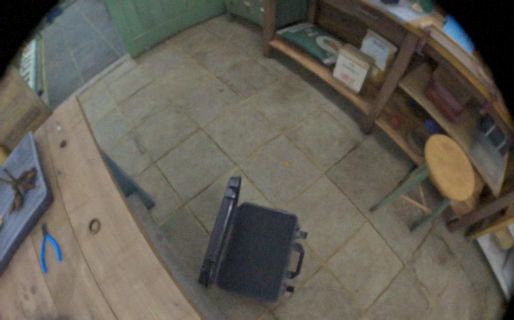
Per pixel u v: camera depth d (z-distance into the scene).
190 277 0.969
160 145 1.463
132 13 1.412
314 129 1.451
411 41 0.709
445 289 1.087
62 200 0.491
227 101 1.550
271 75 1.623
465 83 0.614
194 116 1.521
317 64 1.431
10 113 1.230
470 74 0.543
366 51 1.212
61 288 0.420
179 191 1.355
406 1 0.717
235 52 1.734
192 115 1.525
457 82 0.852
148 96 1.619
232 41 1.795
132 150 1.464
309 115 1.490
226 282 1.057
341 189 1.319
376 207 1.203
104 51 1.938
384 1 0.664
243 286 1.048
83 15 2.579
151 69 1.730
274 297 1.027
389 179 1.327
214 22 1.938
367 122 1.340
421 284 1.115
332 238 1.236
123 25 1.449
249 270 1.070
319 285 1.162
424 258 1.162
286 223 1.130
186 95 1.592
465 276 1.092
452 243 1.172
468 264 1.114
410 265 1.157
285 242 1.103
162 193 1.356
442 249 1.167
